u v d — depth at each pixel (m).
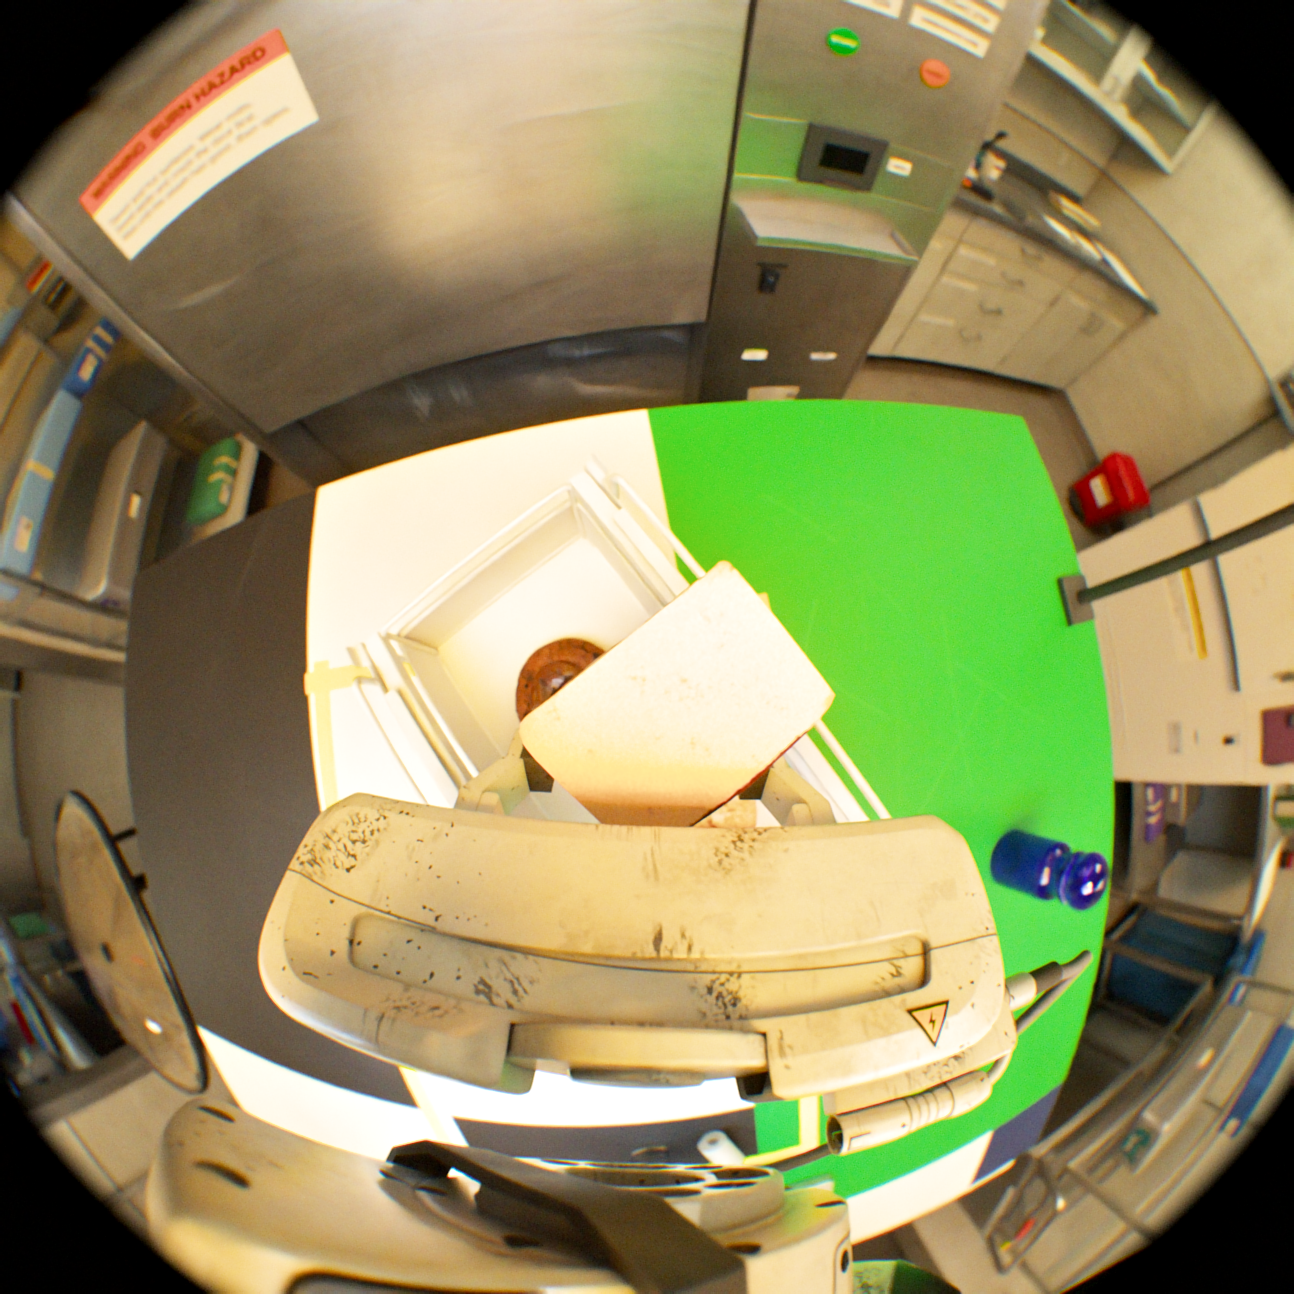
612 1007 0.075
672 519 0.401
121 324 0.185
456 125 0.210
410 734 0.241
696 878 0.101
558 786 0.329
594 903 0.095
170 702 0.364
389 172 0.236
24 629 0.374
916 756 0.365
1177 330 0.608
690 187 0.337
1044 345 1.165
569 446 0.415
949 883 0.093
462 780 0.245
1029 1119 0.247
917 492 0.411
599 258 0.432
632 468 0.410
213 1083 0.527
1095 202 0.621
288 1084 0.271
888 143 0.237
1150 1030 0.534
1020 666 0.380
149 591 0.391
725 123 0.250
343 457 0.798
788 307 0.533
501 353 0.656
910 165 0.261
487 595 0.337
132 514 0.660
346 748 0.363
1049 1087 0.260
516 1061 0.067
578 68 0.175
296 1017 0.051
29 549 0.293
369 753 0.362
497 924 0.087
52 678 1.228
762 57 0.160
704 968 0.083
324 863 0.090
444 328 0.487
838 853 0.106
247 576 0.393
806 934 0.087
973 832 0.351
